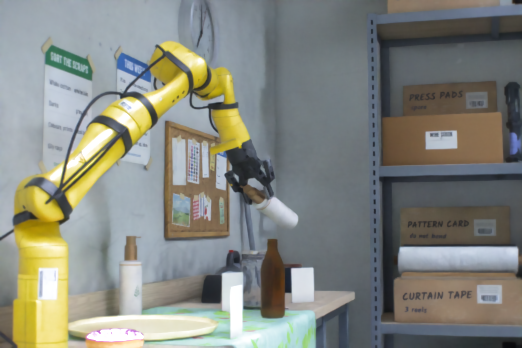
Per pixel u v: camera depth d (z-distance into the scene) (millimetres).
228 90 1898
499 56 3249
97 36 1883
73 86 1763
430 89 3201
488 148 2849
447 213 3146
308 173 3436
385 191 3301
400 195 3321
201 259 2544
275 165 3470
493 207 3098
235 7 2956
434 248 2925
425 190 3294
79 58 1792
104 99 1914
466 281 2837
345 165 3394
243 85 3034
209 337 1522
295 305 2171
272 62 3460
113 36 1967
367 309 3324
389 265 3275
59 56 1705
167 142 2269
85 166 1354
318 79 3454
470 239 3115
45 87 1648
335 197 3396
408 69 3349
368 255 3340
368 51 2957
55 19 1695
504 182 3209
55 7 1695
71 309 1702
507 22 3046
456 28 3143
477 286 2824
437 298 2861
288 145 3470
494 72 3250
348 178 3386
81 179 1388
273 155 3441
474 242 3110
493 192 3218
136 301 1792
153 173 2191
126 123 1463
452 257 2879
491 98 3132
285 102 3488
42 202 1332
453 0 2914
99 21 1894
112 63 1959
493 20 2943
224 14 2827
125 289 1788
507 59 3239
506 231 3078
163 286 2196
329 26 3457
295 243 3430
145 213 2133
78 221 1777
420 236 3169
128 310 1784
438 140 2903
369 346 3311
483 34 3233
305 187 3435
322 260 3392
